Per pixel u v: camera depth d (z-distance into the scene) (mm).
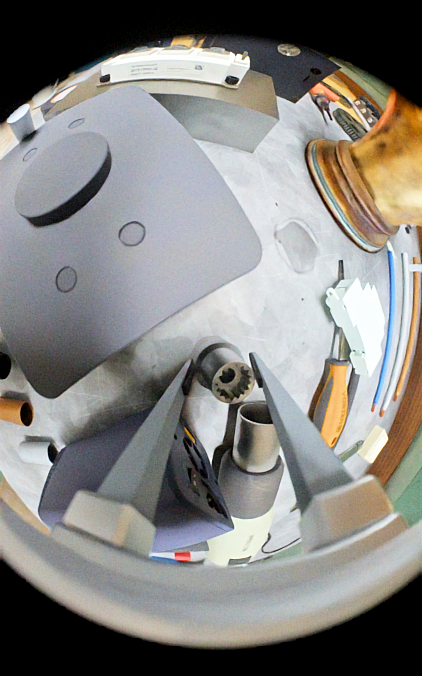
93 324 51
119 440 88
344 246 143
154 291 54
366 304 130
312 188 123
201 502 60
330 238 137
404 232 184
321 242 135
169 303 56
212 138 88
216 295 120
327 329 153
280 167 111
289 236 126
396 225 110
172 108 53
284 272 130
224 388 97
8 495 679
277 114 57
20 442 83
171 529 53
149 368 117
